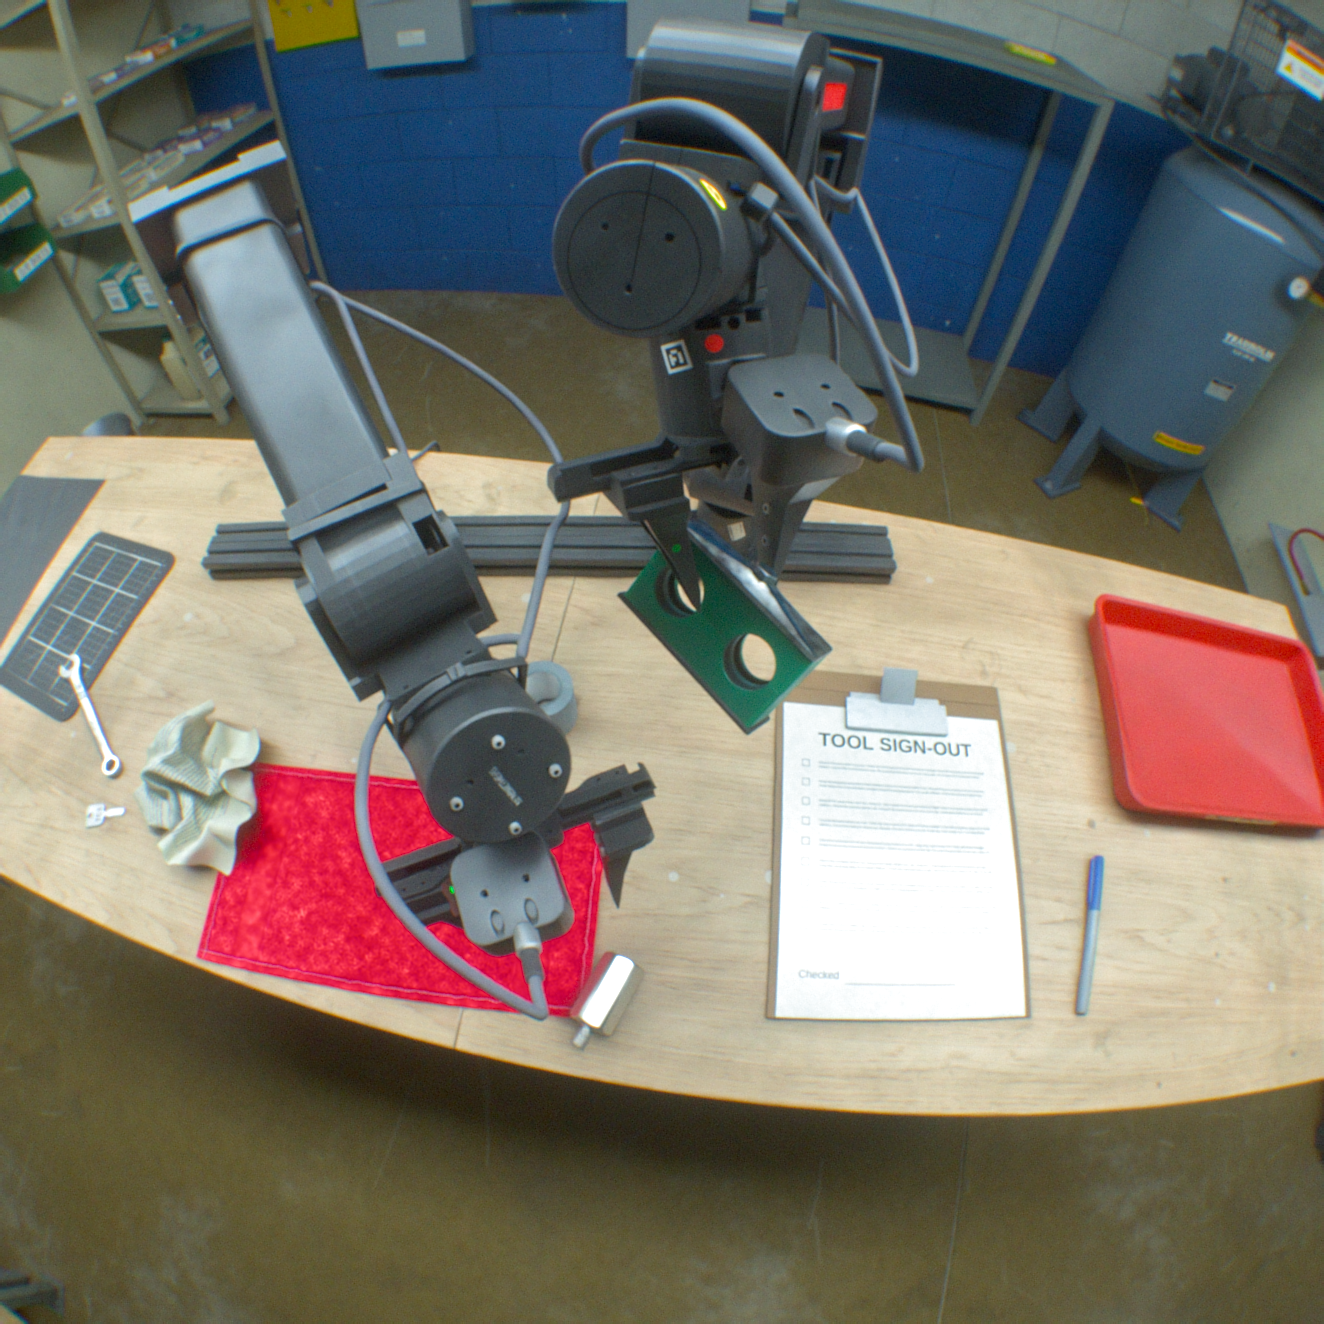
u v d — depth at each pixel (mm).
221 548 674
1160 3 1154
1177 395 1634
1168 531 2113
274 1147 1119
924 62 1610
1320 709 612
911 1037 486
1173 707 645
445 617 319
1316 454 1637
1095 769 609
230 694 618
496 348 2434
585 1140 1189
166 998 1253
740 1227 1103
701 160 210
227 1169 1077
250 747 578
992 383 2146
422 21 1589
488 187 2233
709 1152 1184
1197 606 724
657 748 609
